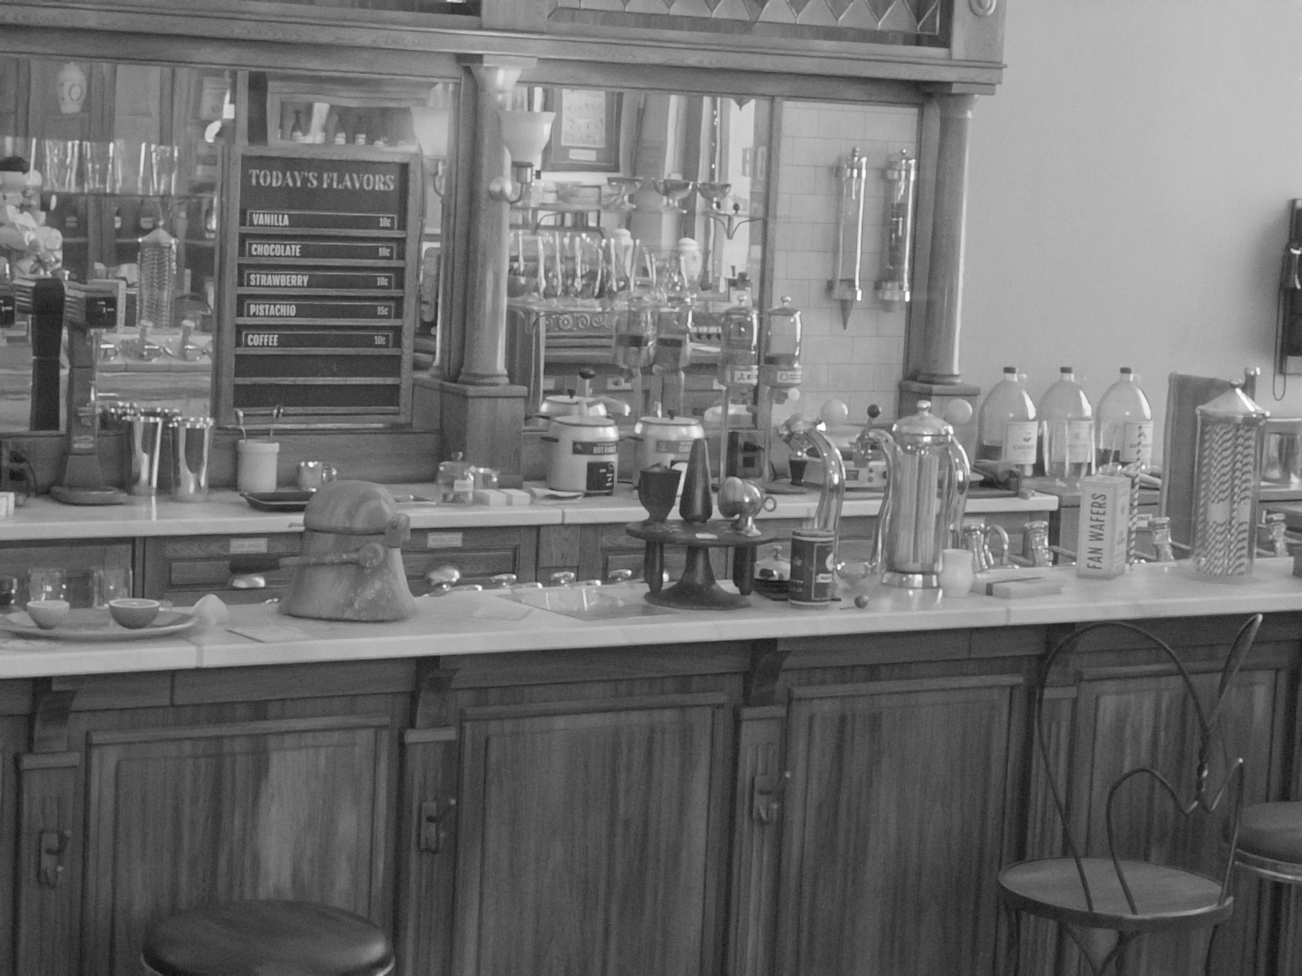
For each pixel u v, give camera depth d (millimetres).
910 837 4932
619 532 7142
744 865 4752
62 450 6923
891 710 4880
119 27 6709
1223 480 5241
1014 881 4429
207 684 4257
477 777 4512
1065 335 8426
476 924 4544
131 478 6910
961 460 5160
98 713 4196
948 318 8013
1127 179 8466
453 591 4784
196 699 4251
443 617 4477
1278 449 8352
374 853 4432
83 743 4191
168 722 4251
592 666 4575
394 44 7052
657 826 4678
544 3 7236
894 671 4885
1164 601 5008
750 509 4669
